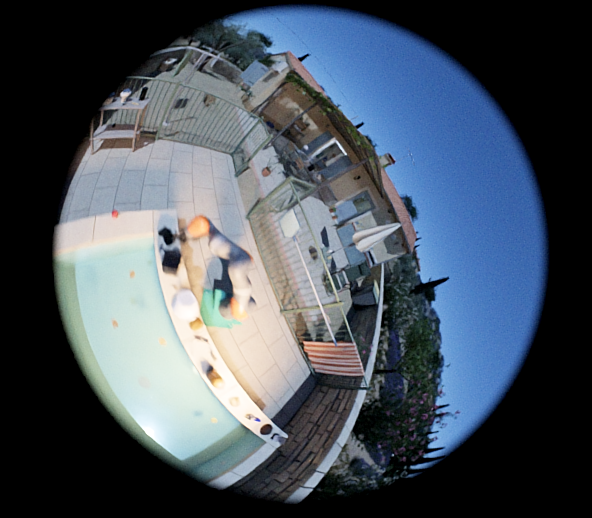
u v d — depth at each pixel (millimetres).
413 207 33666
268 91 3286
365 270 3726
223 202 2065
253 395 1246
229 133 2666
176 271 765
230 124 2808
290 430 1091
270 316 2067
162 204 1213
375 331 3145
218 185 2061
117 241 493
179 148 1476
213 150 2128
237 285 849
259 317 1909
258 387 1365
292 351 2095
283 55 2231
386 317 6599
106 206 508
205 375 710
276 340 1962
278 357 1844
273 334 1969
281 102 4062
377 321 3600
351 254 5939
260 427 701
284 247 2952
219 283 1629
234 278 791
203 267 1523
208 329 1288
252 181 2839
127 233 561
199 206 1687
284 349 1995
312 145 6524
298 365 2048
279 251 2788
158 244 797
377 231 3305
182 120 1498
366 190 5740
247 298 946
